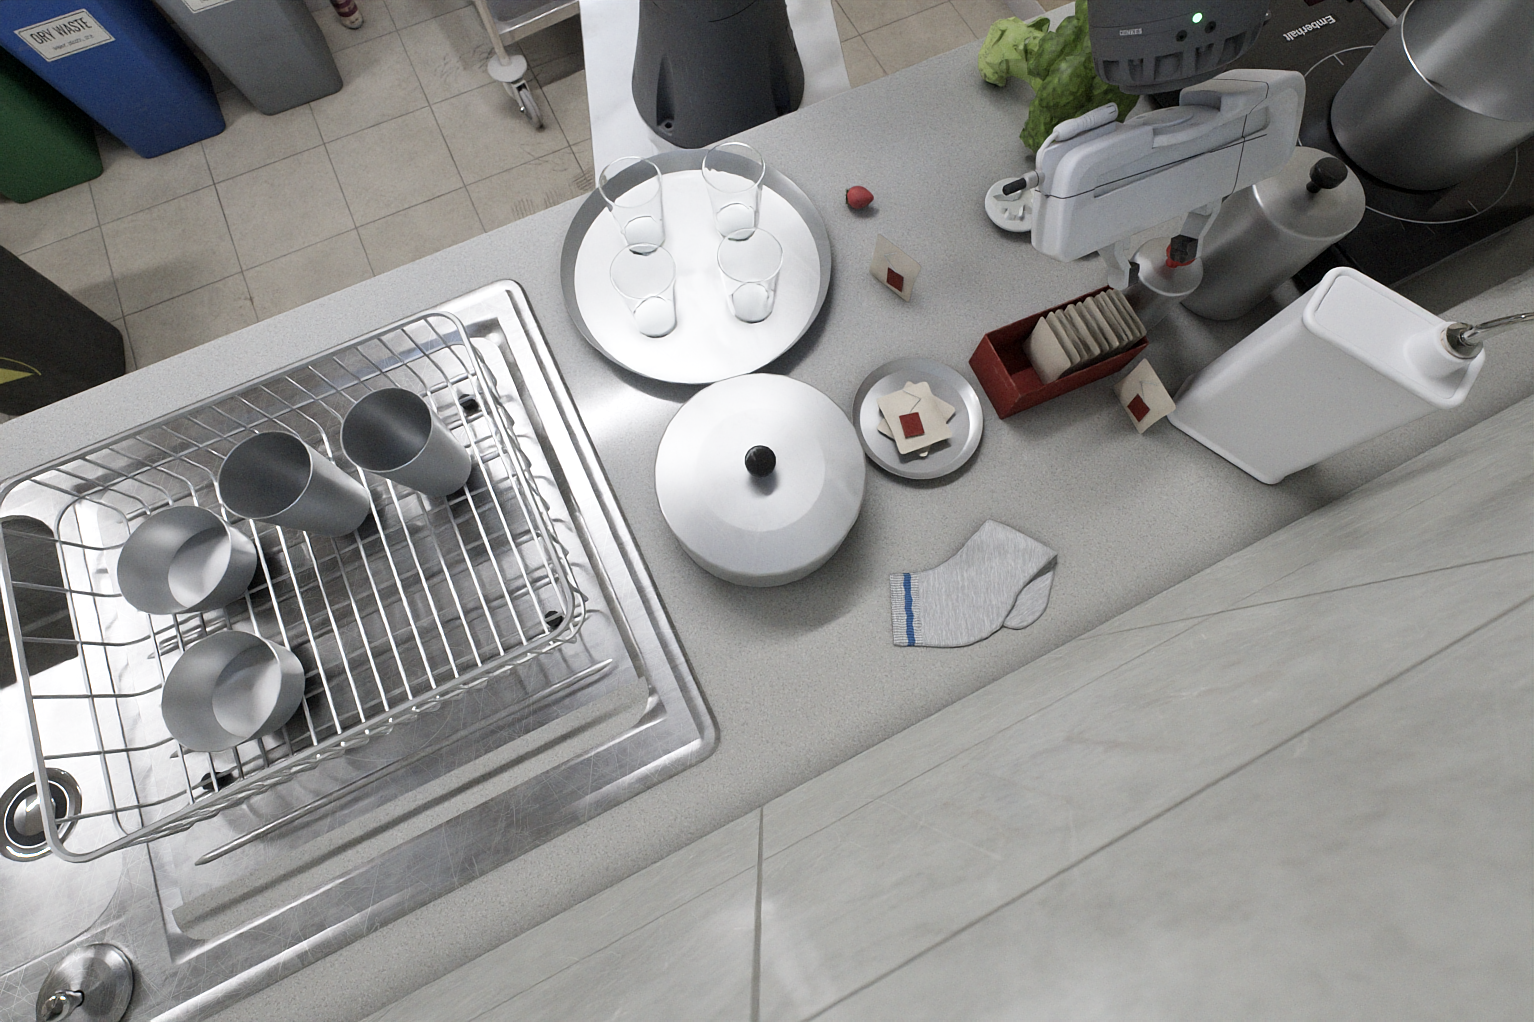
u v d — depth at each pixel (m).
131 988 0.511
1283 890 0.125
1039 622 0.593
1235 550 0.611
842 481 0.554
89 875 0.688
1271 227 0.562
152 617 0.595
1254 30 0.413
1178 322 0.675
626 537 0.608
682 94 0.855
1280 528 0.617
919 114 0.746
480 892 0.533
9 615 0.497
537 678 0.582
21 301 1.395
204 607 0.558
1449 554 0.279
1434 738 0.150
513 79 1.718
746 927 0.263
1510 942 0.092
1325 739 0.175
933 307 0.679
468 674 0.486
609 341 0.664
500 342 0.667
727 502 0.547
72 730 0.726
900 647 0.587
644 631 0.587
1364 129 0.632
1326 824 0.139
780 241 0.696
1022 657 0.585
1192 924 0.129
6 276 1.377
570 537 0.617
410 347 0.662
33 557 0.671
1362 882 0.117
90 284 1.712
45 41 1.502
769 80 0.861
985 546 0.604
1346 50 0.695
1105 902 0.152
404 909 0.526
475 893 0.533
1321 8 0.711
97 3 1.485
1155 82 0.433
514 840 0.540
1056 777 0.252
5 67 1.591
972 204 0.713
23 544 0.650
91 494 0.622
